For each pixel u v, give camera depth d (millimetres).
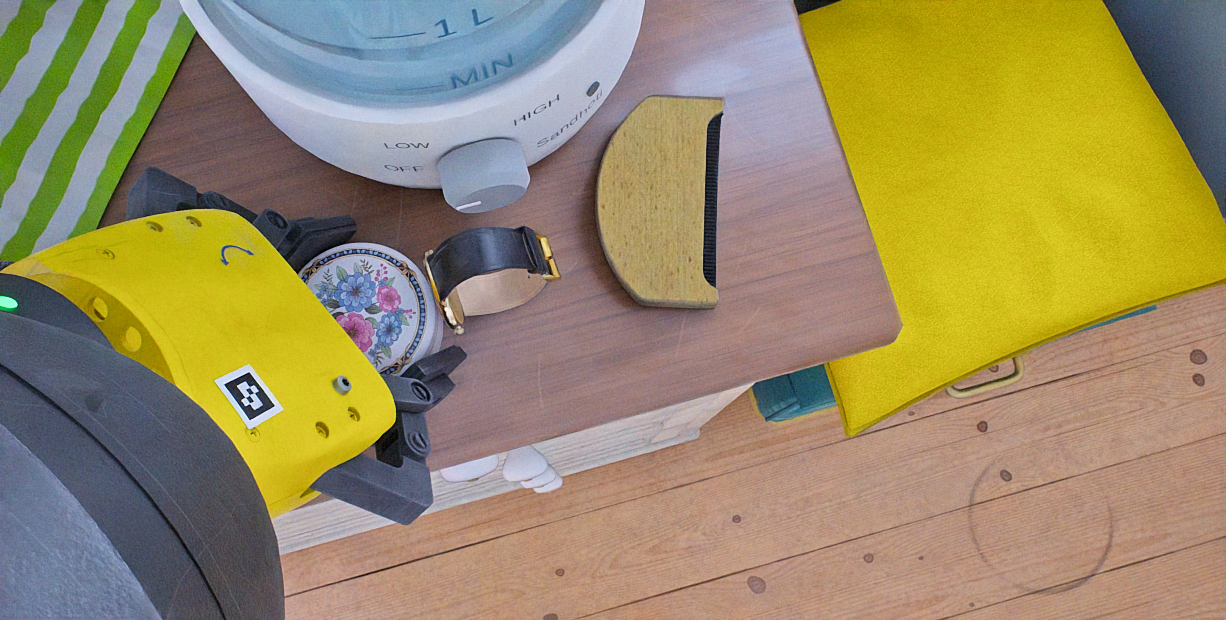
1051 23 841
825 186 456
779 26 470
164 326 284
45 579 72
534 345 443
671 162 449
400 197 455
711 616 1232
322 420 313
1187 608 1232
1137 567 1241
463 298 430
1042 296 809
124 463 93
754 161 458
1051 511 1254
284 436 296
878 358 807
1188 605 1232
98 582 75
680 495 1259
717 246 451
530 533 1251
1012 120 822
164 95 465
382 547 1248
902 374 810
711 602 1235
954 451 1268
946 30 843
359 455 341
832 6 874
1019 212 810
